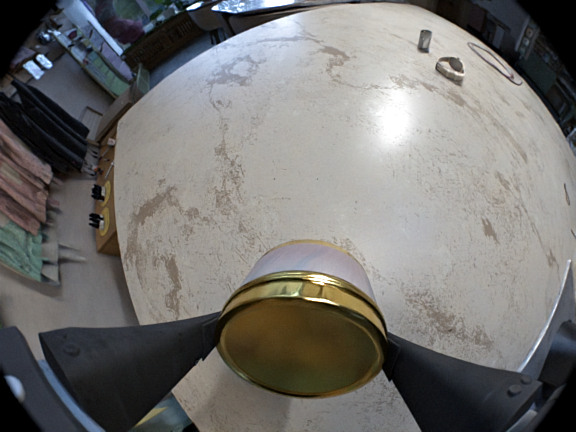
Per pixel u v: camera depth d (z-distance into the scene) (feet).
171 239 0.800
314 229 0.687
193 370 0.627
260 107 0.901
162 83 1.312
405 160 0.683
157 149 1.000
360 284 0.249
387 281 0.592
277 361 0.239
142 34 5.506
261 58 1.060
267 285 0.225
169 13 5.323
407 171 0.670
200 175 0.856
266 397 0.554
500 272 0.478
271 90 0.926
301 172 0.754
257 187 0.775
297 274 0.229
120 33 4.357
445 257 0.562
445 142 0.664
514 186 0.527
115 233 2.459
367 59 0.885
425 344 0.500
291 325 0.212
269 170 0.785
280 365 0.241
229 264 0.715
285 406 0.532
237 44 1.225
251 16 1.675
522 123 0.555
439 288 0.541
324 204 0.703
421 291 0.556
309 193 0.725
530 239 0.445
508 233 0.500
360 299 0.215
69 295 1.524
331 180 0.721
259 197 0.761
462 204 0.589
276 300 0.198
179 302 0.716
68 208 2.071
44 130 1.305
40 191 1.283
